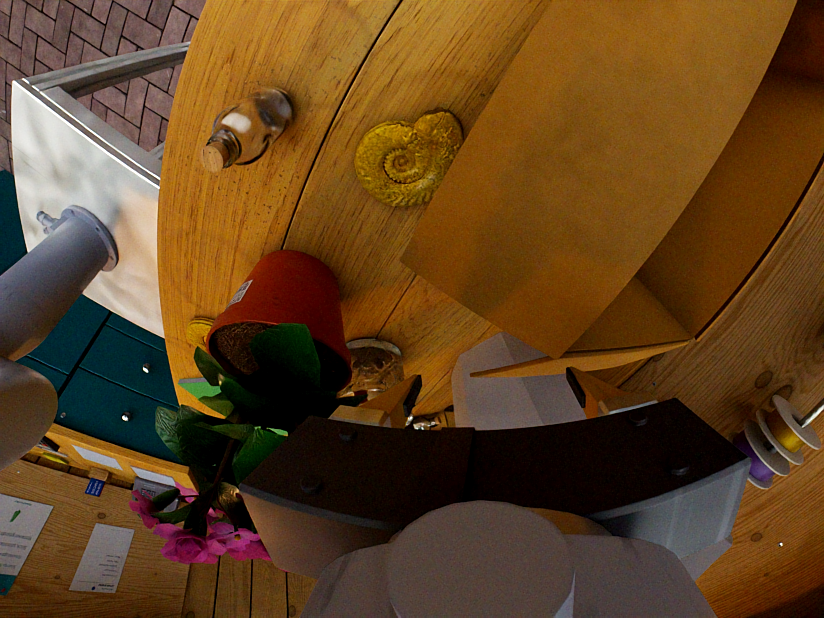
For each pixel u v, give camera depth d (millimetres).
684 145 118
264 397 114
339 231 261
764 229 232
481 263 137
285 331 144
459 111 259
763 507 182
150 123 682
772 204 234
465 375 369
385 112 236
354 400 169
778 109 256
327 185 240
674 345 224
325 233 256
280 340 145
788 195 223
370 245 279
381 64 219
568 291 133
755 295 376
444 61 237
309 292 214
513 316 138
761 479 174
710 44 111
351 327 312
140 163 227
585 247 129
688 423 66
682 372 403
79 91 181
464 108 259
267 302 175
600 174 125
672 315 271
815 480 159
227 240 217
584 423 77
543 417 277
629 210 124
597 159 124
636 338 196
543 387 324
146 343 526
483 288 139
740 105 112
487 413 305
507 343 391
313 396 146
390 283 306
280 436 94
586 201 127
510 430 76
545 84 124
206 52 157
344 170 241
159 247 183
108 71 235
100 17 430
